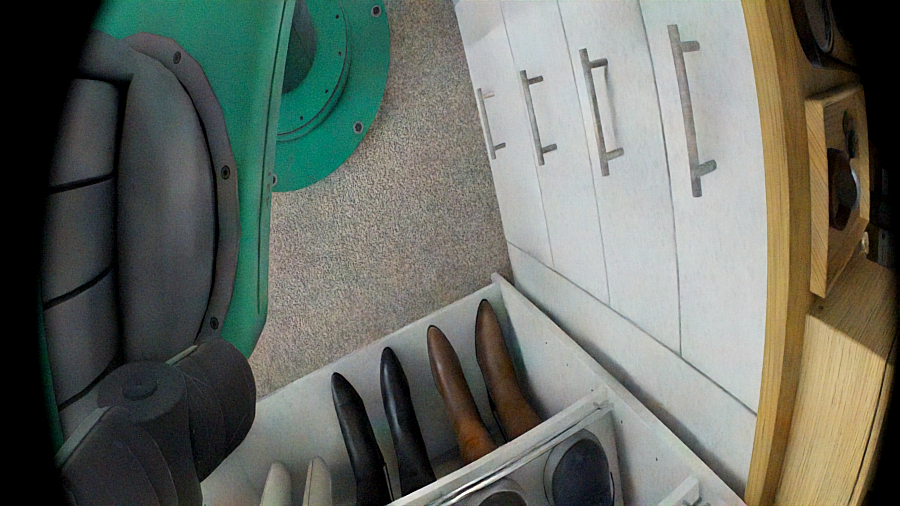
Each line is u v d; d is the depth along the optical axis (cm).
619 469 65.3
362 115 94.0
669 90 36.7
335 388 99.1
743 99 27.1
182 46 15.6
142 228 11.6
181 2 14.8
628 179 49.7
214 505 76.6
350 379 104.5
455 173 108.7
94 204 9.0
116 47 8.6
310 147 91.9
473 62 92.3
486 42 80.8
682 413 50.2
